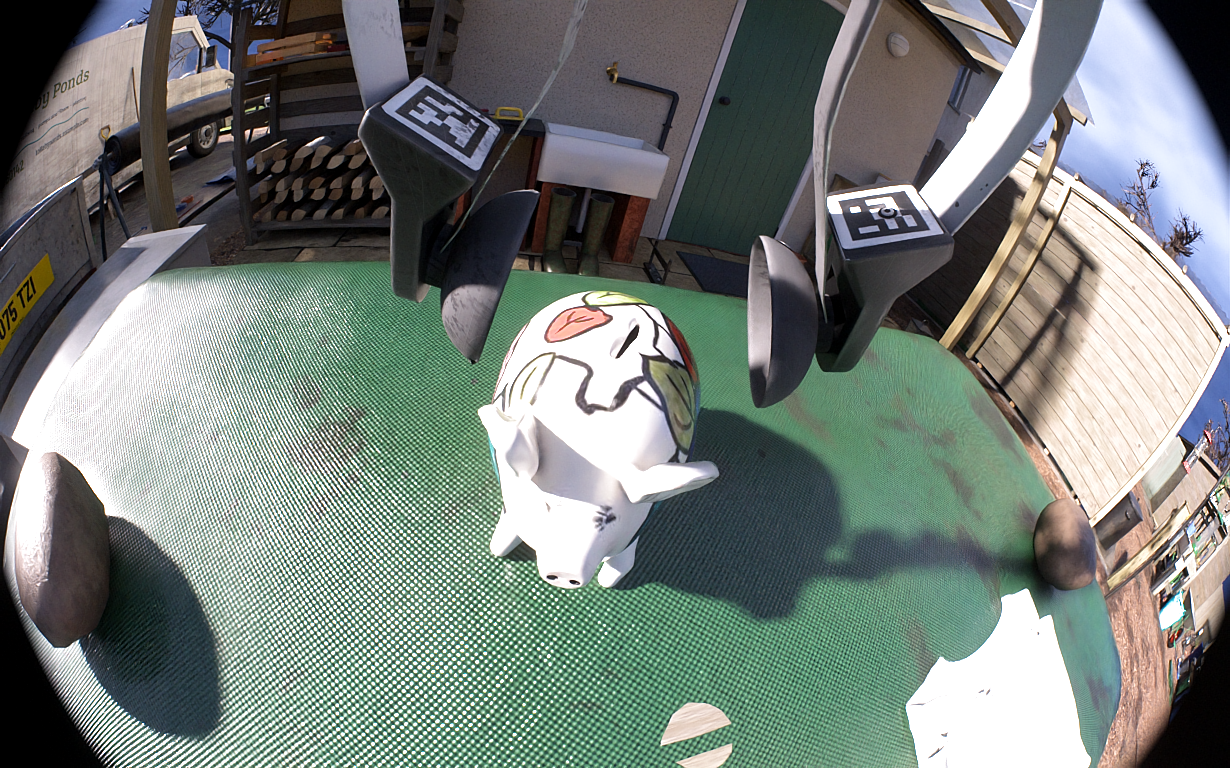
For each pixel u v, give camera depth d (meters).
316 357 0.230
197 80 1.764
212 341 0.203
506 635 0.149
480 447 0.222
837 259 0.074
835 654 0.169
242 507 0.141
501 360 0.277
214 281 0.237
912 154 2.316
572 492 0.121
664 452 0.139
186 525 0.116
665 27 1.592
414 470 0.198
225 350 0.204
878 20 1.525
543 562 0.111
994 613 0.195
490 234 0.066
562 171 1.695
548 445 0.128
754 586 0.196
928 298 3.489
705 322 0.371
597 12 1.482
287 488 0.161
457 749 0.104
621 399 0.132
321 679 0.104
